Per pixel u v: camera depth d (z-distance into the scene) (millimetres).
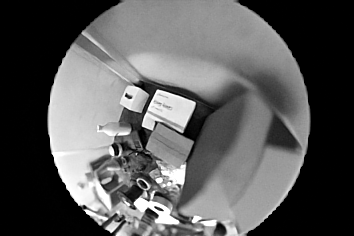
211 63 112
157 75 285
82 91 262
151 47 122
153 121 314
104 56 112
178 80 256
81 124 332
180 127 227
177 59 145
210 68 127
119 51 150
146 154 324
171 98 243
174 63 165
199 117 291
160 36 84
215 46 71
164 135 221
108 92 550
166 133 222
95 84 365
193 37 71
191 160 171
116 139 385
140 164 327
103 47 113
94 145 534
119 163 367
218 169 51
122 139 370
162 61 173
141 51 144
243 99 57
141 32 74
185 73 192
